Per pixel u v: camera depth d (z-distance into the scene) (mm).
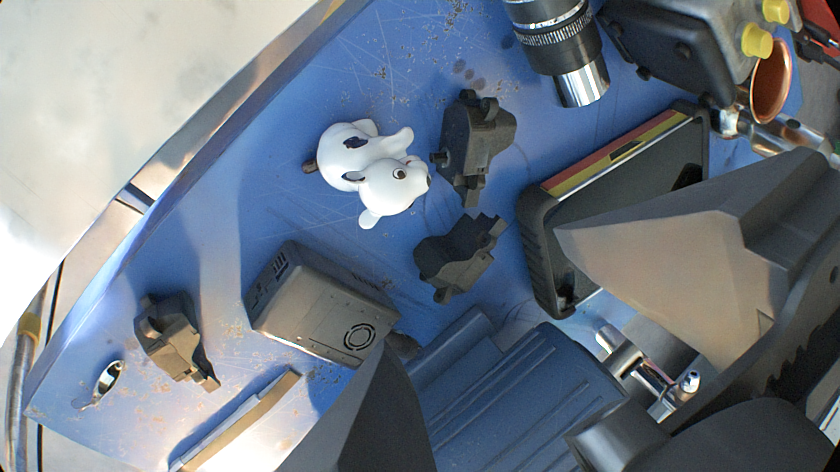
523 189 461
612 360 475
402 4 338
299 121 346
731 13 318
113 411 381
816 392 72
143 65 286
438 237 441
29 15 235
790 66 405
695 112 466
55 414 356
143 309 356
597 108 456
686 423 72
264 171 351
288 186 364
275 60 1051
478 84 392
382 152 326
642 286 126
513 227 477
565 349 434
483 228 425
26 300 310
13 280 300
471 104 367
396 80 362
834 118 2379
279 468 95
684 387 491
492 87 399
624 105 469
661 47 363
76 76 268
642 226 111
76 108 277
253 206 359
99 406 373
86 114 282
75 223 307
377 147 326
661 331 2320
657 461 57
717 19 318
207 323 385
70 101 273
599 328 603
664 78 408
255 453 471
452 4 353
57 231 303
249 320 368
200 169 340
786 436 53
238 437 452
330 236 398
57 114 272
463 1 355
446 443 435
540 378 429
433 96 381
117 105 289
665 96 489
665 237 105
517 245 490
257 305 368
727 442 55
